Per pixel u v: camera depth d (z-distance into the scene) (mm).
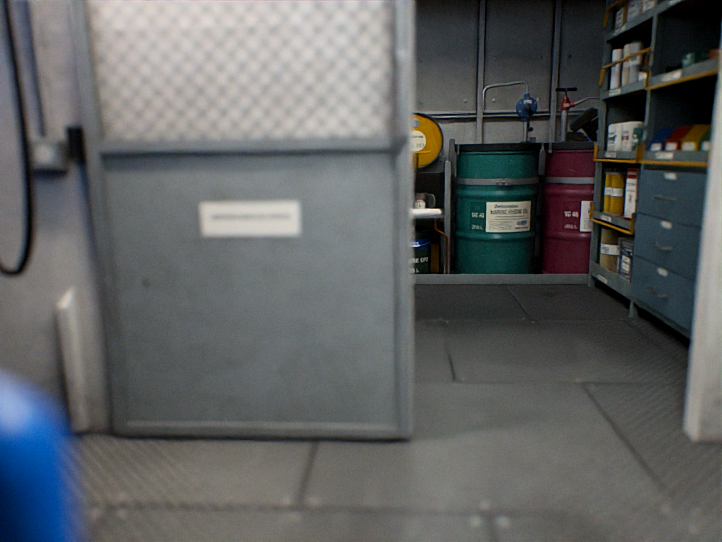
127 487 1665
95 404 1975
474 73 4503
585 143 3888
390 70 1704
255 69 1728
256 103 1747
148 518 1522
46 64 1764
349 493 1614
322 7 1683
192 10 1707
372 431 1881
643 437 1903
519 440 1893
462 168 4122
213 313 1850
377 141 1701
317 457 1806
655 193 2895
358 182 1740
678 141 2728
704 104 3015
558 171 4055
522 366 2535
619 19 3519
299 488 1643
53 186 1836
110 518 1526
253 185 1762
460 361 2606
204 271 1824
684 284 2604
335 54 1705
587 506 1542
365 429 1881
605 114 3734
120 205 1800
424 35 4472
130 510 1558
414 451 1833
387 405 1873
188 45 1727
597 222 3710
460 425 2001
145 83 1756
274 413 1904
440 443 1880
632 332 2979
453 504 1557
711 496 1582
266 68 1694
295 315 1834
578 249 4045
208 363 1884
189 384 1902
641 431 1943
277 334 1850
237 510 1548
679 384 2322
